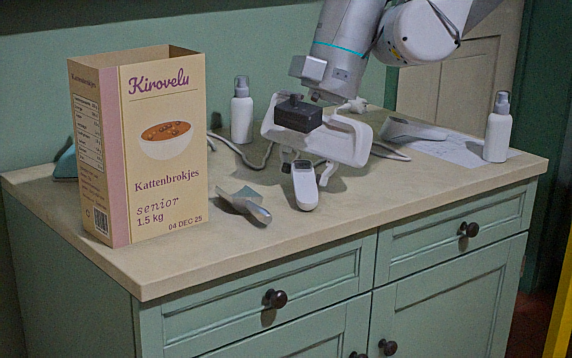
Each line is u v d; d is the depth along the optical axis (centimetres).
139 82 101.9
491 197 142.8
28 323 150.9
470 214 142.3
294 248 114.4
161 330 107.2
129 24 143.1
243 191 126.9
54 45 136.1
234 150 150.1
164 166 109.8
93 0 137.0
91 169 107.9
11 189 135.6
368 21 119.4
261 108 169.8
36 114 139.3
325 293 125.0
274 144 154.1
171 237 113.4
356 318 132.5
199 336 112.0
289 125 120.5
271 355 123.1
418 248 136.6
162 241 112.2
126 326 108.2
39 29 133.3
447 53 109.9
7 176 137.6
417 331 146.9
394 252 132.9
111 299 110.0
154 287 101.5
